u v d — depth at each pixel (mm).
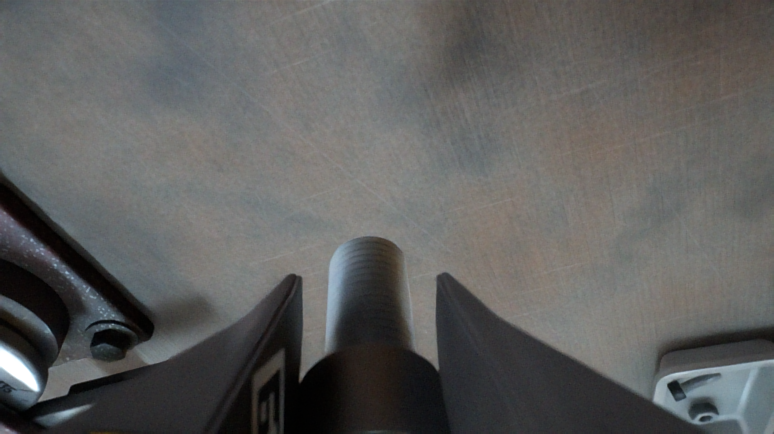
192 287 268
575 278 273
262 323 101
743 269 273
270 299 112
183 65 194
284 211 239
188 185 228
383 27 187
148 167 222
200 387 78
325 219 243
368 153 221
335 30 188
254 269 262
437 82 201
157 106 204
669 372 300
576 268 269
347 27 187
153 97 202
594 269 270
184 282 266
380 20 186
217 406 74
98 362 305
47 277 246
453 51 194
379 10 184
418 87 203
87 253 251
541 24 189
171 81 198
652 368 327
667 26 191
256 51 191
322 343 301
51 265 241
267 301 111
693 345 314
